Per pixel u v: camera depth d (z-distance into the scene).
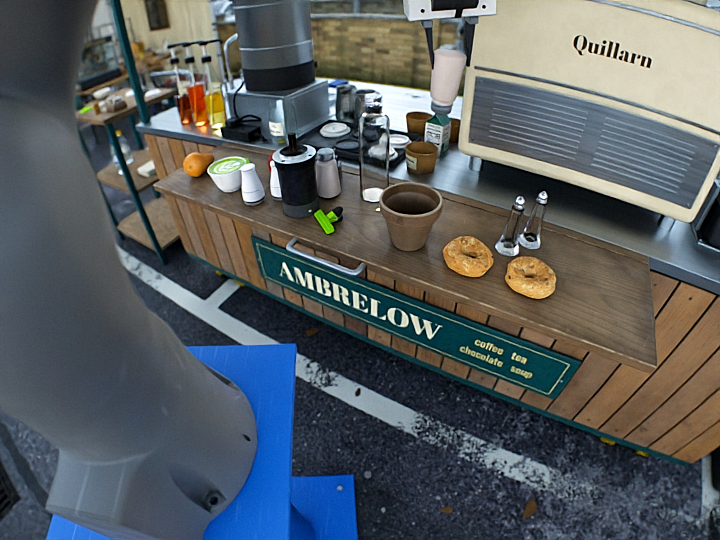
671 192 0.645
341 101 1.189
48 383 0.165
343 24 4.641
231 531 0.344
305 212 0.768
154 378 0.266
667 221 0.713
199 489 0.354
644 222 0.755
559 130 0.715
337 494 1.130
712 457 1.054
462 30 2.684
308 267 1.313
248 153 1.042
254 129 1.110
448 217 0.765
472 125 0.819
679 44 0.484
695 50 0.472
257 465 0.407
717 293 0.605
